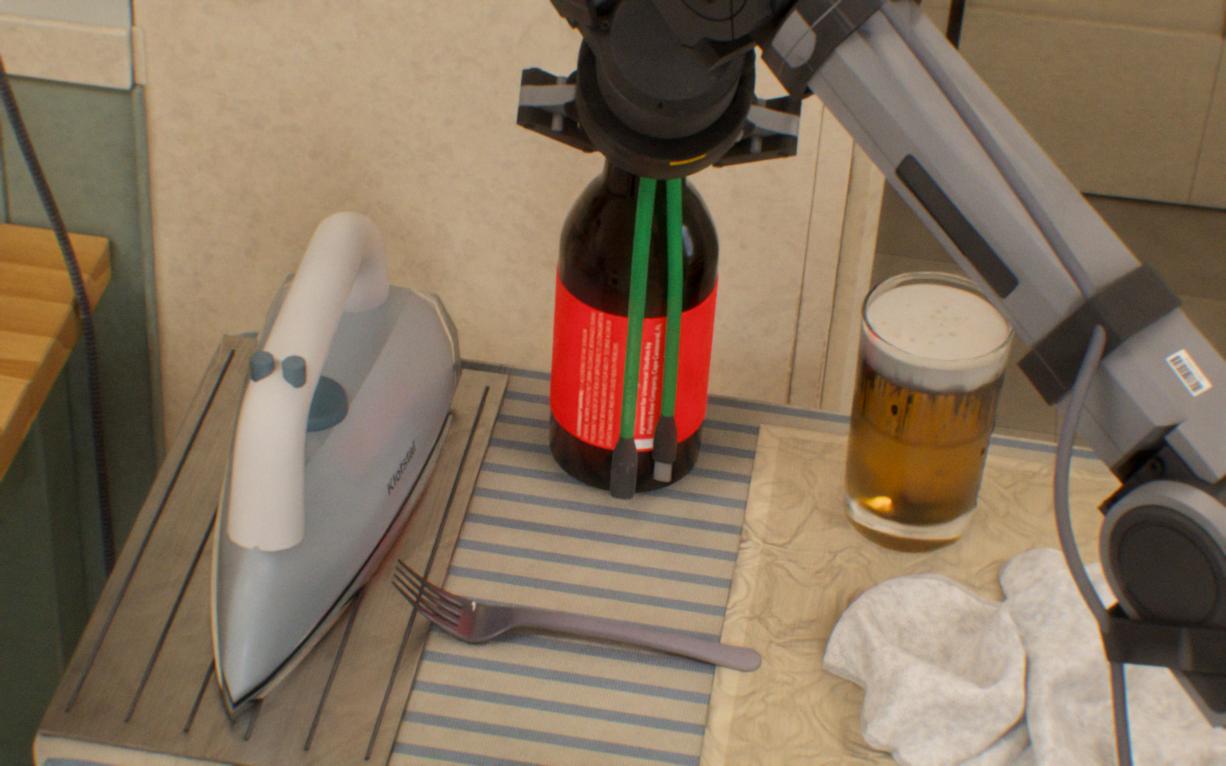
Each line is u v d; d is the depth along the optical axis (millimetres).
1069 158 3269
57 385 1657
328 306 1334
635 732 1309
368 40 1512
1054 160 3274
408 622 1358
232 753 1279
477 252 1587
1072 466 1492
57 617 1730
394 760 1285
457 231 1580
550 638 1359
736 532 1432
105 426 1715
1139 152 3251
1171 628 931
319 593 1334
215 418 1482
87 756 1277
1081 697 1327
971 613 1381
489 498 1444
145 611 1355
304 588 1321
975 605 1388
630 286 1282
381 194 1574
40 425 1634
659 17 1039
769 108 1181
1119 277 947
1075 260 927
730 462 1479
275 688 1316
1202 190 3271
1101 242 953
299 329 1313
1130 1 3147
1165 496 915
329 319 1331
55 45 1538
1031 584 1314
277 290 1629
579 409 1423
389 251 1598
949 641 1364
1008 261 943
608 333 1383
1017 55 3194
